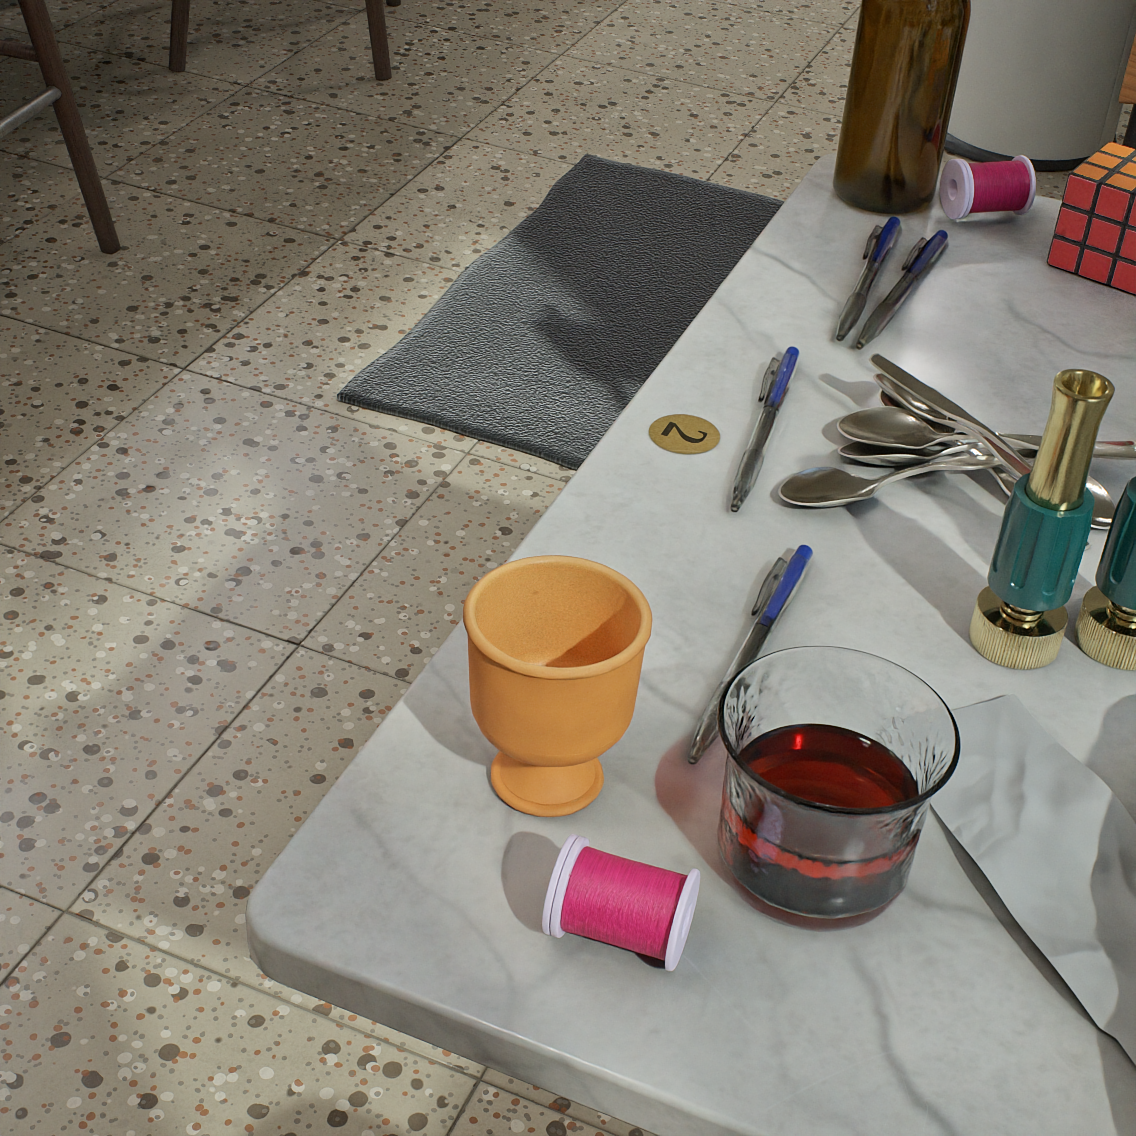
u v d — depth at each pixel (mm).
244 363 2251
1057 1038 568
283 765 1686
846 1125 538
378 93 2941
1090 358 913
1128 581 693
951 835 637
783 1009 571
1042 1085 554
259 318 2342
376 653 1822
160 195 2605
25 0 2204
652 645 712
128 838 1602
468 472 2088
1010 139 2824
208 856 1590
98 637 1818
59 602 1858
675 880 571
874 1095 547
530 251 2510
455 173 2719
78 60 2979
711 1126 540
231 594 1884
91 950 1499
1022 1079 555
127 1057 1416
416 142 2799
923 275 974
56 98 2285
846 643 719
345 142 2784
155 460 2071
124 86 2906
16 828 1604
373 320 2354
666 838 628
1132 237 952
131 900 1544
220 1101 1389
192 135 2773
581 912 570
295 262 2468
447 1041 572
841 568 759
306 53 3057
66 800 1634
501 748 608
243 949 1509
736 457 822
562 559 621
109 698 1746
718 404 857
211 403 2174
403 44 3114
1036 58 2737
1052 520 670
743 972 582
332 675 1792
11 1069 1401
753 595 741
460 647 704
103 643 1811
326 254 2491
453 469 2093
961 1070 556
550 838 625
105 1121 1369
